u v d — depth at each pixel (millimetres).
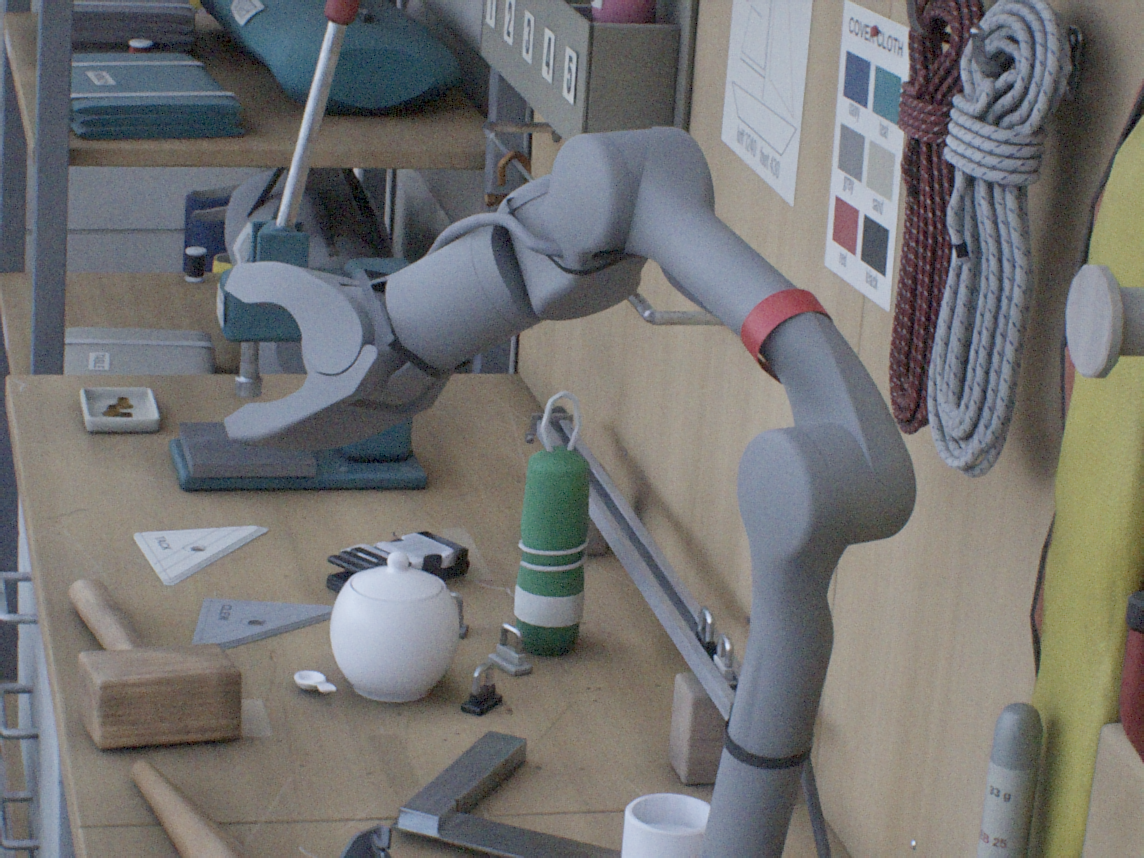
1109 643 1469
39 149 3185
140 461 2934
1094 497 1468
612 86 2612
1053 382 1818
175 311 3946
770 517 1540
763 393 2407
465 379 3266
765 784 1617
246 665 2466
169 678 2279
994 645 1915
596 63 2602
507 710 2416
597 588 2692
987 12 1811
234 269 1826
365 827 2191
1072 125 1784
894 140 2095
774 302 1562
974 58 1763
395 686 2396
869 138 2147
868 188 2150
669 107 2630
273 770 2274
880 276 2127
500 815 2231
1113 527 1449
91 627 2472
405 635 2378
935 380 1875
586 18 2679
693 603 2419
